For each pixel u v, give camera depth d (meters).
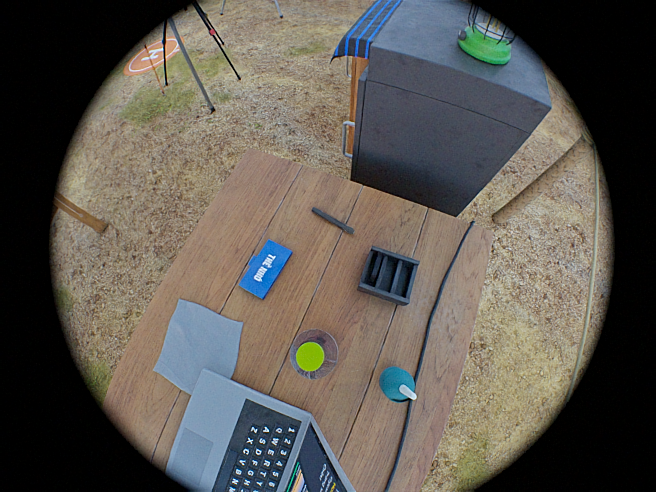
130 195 1.565
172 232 1.454
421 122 0.531
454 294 0.517
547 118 1.770
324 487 0.268
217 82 1.957
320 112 1.778
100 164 1.687
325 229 0.577
